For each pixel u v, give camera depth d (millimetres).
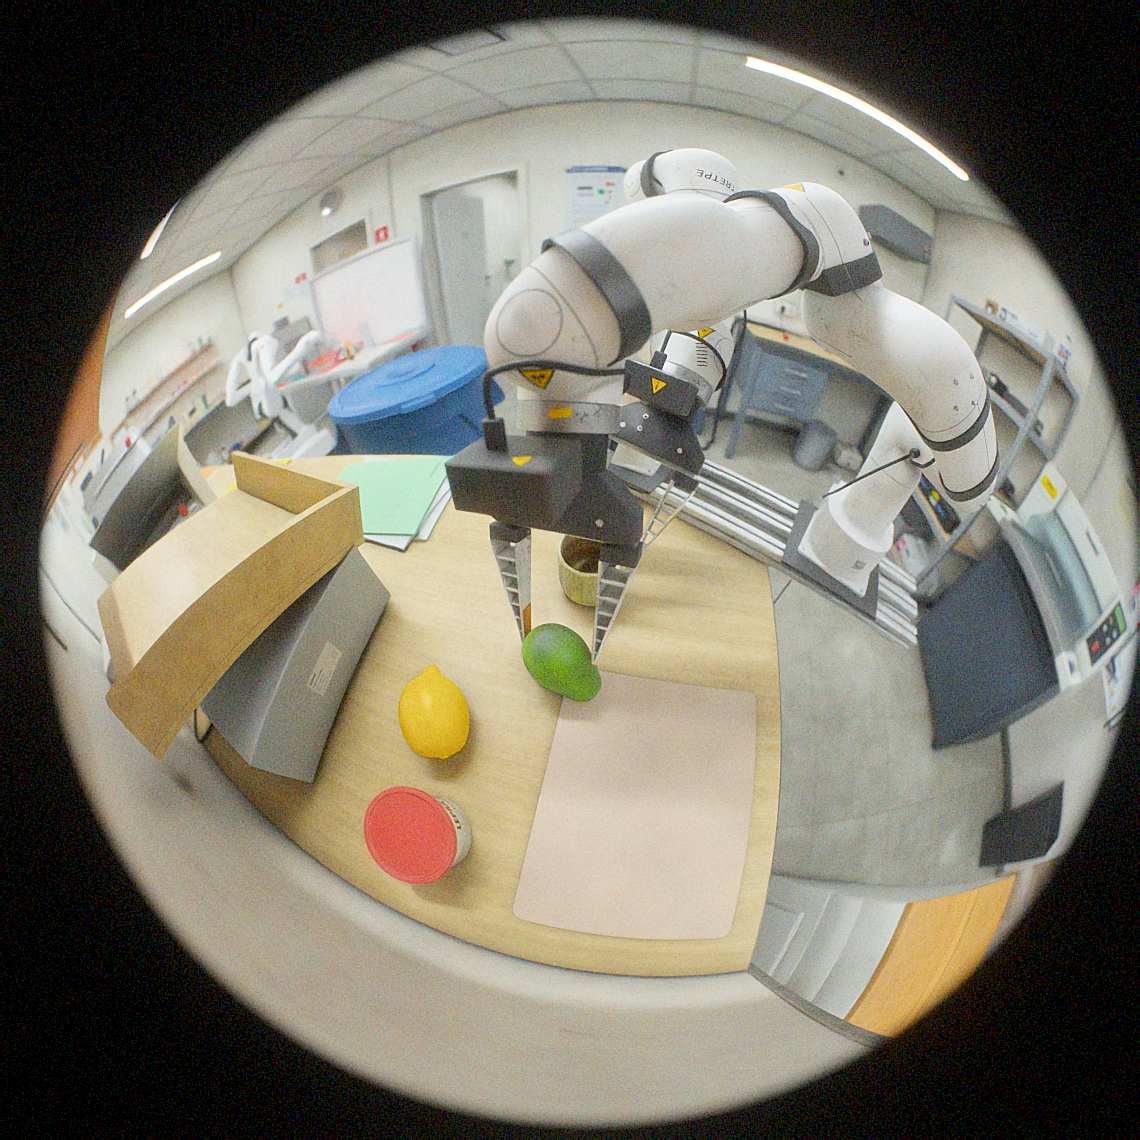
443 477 574
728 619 423
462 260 2093
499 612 427
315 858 209
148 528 313
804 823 874
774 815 272
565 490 180
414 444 1064
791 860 791
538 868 246
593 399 201
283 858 166
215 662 155
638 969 173
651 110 633
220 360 1715
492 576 461
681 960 177
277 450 1654
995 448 125
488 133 829
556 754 321
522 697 361
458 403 1065
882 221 669
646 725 340
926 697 1100
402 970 102
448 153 940
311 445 1746
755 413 2455
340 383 2488
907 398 136
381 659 379
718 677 376
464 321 2540
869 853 723
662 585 455
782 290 154
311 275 1643
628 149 964
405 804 225
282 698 233
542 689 368
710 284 120
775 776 299
